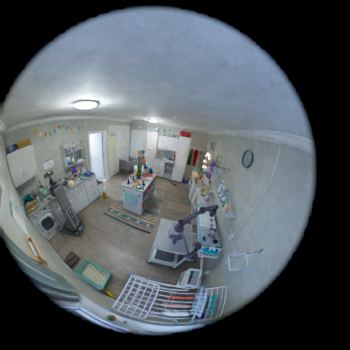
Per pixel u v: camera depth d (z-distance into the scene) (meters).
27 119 0.583
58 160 1.849
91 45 0.099
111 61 0.247
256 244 0.435
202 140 4.078
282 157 0.377
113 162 4.349
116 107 1.417
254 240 0.498
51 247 0.935
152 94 0.761
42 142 1.279
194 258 1.493
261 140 0.745
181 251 0.988
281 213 0.280
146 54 0.218
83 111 1.482
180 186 4.322
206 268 1.064
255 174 0.856
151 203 3.143
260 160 0.773
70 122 1.893
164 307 0.494
